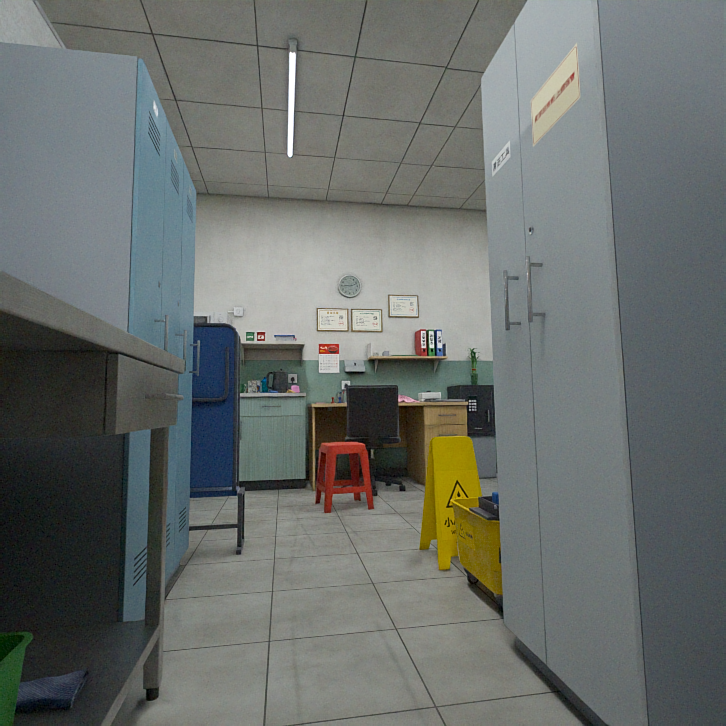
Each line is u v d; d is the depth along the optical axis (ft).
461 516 5.986
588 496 3.283
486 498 5.689
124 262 4.507
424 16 8.637
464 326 16.673
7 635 2.563
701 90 3.344
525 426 4.140
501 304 4.603
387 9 8.473
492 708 3.610
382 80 10.316
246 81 10.284
